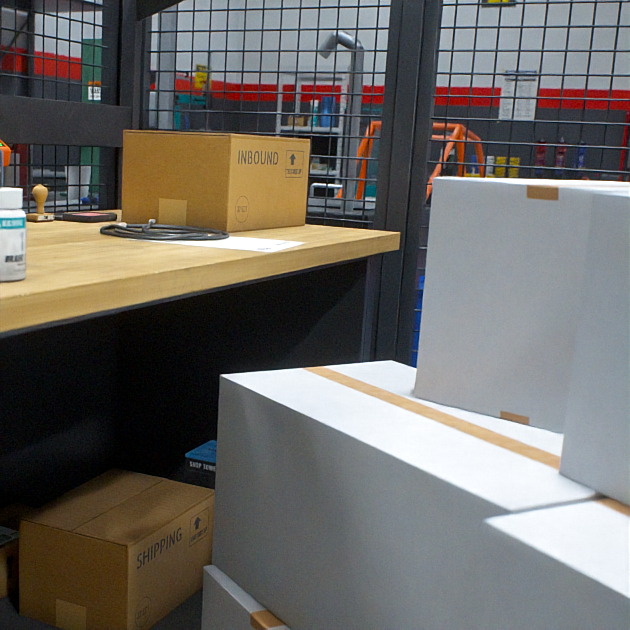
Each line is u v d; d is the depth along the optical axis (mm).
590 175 8184
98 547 1814
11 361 2184
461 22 8466
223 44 9261
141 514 1931
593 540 873
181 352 2461
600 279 985
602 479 994
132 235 1772
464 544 999
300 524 1274
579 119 8149
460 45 8504
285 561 1314
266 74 9412
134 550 1805
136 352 2526
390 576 1112
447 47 8560
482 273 1257
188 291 1429
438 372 1321
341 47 9013
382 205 2331
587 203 1152
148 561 1860
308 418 1239
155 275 1343
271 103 9439
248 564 1405
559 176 8121
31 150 3118
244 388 1380
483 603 919
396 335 2364
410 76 2238
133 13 2422
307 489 1254
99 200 2603
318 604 1249
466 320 1282
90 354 2447
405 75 2243
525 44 8249
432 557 1045
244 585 1420
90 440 2501
